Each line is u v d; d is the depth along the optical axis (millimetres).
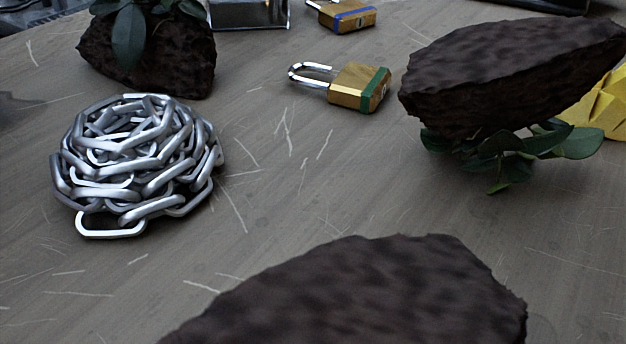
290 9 534
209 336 106
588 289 258
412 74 276
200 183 288
